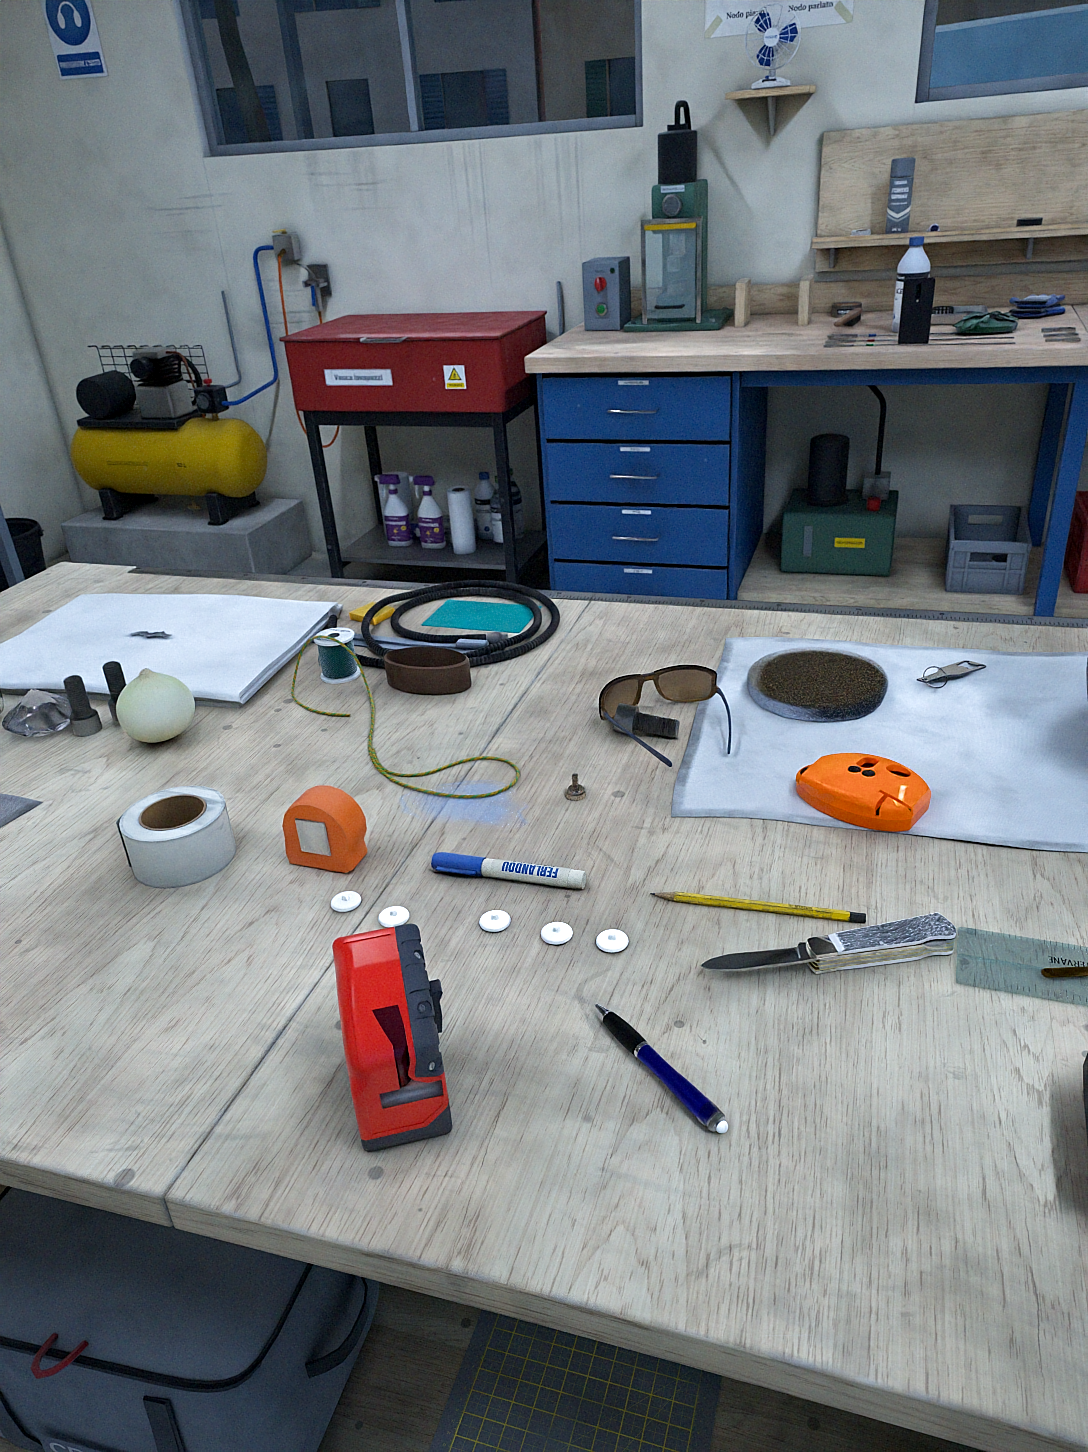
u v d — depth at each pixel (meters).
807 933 0.834
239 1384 1.082
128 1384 1.099
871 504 3.350
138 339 4.286
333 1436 1.243
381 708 1.219
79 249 4.178
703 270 3.423
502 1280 0.599
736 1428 1.222
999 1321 0.563
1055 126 3.064
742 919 0.854
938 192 3.218
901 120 3.181
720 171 3.383
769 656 1.226
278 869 0.955
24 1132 0.714
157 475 4.091
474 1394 1.270
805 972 0.796
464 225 3.695
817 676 1.174
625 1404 1.249
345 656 1.275
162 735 1.149
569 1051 0.743
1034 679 1.175
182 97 3.783
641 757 1.085
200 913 0.907
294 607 1.462
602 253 3.602
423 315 3.782
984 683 1.174
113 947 0.875
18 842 1.023
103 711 1.258
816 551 3.430
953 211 3.229
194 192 3.931
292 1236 0.639
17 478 4.402
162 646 1.368
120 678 1.217
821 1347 0.556
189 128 3.826
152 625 1.428
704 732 1.116
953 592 3.262
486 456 4.073
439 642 1.358
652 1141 0.673
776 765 1.053
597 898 0.889
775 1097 0.697
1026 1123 0.668
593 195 3.526
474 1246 0.618
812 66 3.185
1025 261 3.235
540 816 1.002
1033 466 3.516
